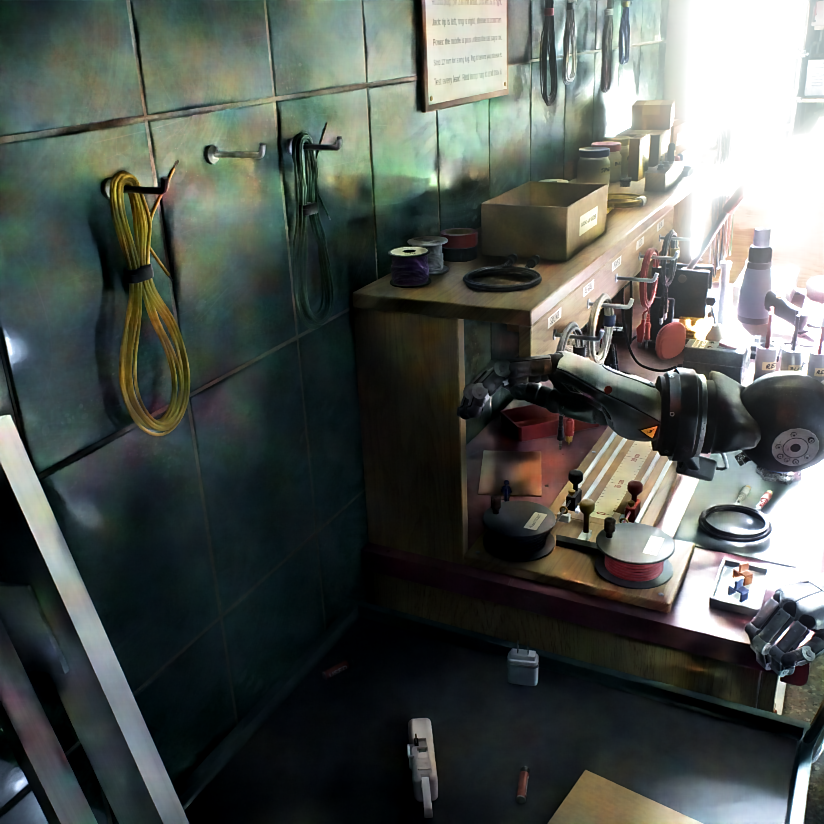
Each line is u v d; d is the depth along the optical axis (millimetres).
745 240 2537
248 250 966
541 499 1404
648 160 2020
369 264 1202
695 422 605
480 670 1140
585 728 1039
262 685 1115
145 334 845
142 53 792
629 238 1423
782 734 1018
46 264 732
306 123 1027
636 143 1822
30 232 714
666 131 2065
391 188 1227
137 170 807
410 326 1139
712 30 11289
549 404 677
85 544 815
